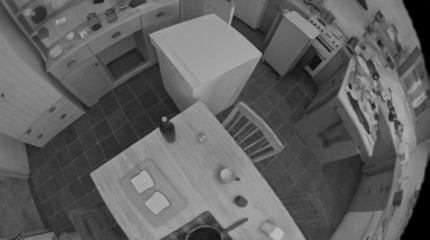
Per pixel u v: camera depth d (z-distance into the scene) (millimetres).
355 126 817
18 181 1454
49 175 1532
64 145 1686
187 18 1934
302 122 1517
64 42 1167
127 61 1975
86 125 1781
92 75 1507
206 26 1133
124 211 761
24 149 1621
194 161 864
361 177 1276
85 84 1532
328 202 1268
